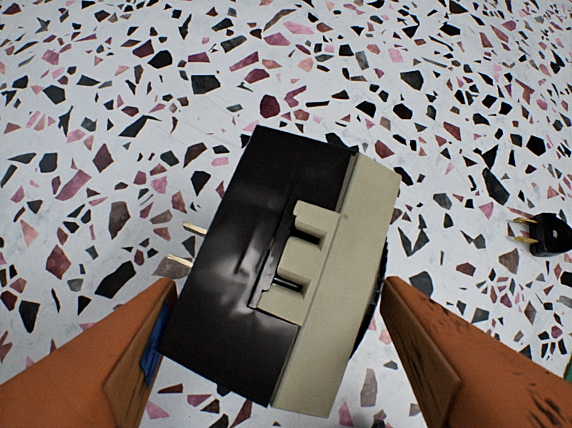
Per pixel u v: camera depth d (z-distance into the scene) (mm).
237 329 84
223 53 225
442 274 197
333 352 85
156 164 197
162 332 87
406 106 229
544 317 197
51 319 166
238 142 207
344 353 85
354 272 91
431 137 224
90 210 185
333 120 219
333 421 168
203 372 80
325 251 90
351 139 216
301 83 224
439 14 265
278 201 94
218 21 234
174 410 161
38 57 211
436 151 221
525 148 234
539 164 231
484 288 198
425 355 71
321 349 84
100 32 221
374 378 176
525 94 251
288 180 97
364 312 91
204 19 233
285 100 219
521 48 269
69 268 175
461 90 241
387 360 180
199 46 225
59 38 217
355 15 250
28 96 201
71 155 193
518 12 287
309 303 86
